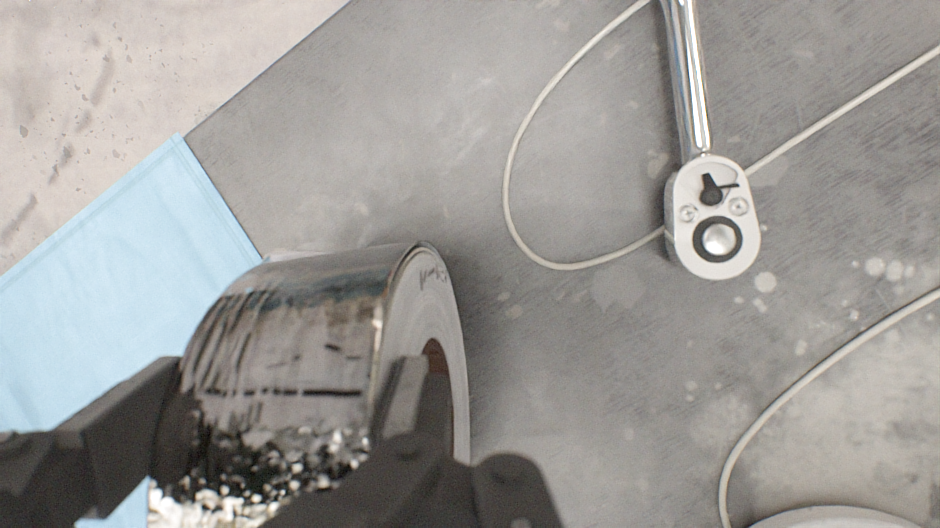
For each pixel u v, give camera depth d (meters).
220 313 0.138
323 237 0.238
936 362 0.202
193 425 0.119
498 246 0.226
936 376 0.202
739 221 0.182
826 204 0.203
